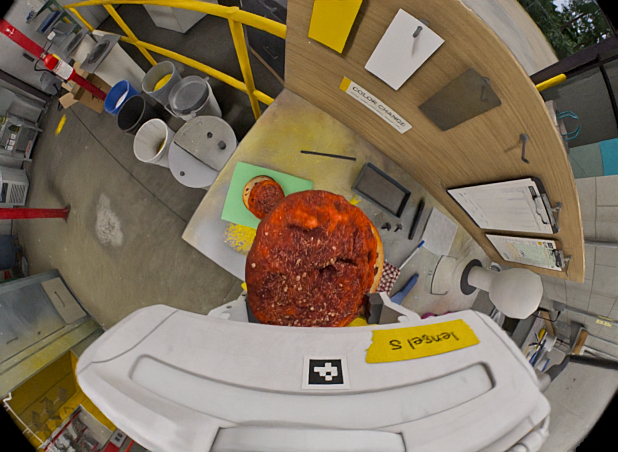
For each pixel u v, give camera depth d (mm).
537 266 384
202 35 1372
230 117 1426
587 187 211
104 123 1264
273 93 1461
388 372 55
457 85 217
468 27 130
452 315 80
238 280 1439
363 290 132
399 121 422
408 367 55
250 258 107
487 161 317
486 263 679
